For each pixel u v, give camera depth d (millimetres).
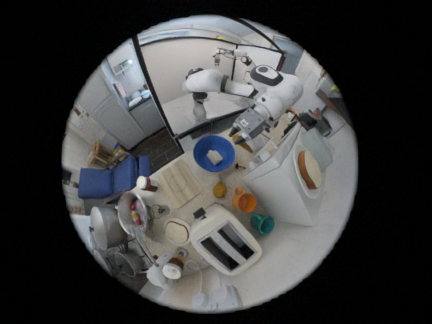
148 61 372
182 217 340
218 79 231
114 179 827
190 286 113
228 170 437
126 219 262
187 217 342
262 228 282
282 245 140
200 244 159
